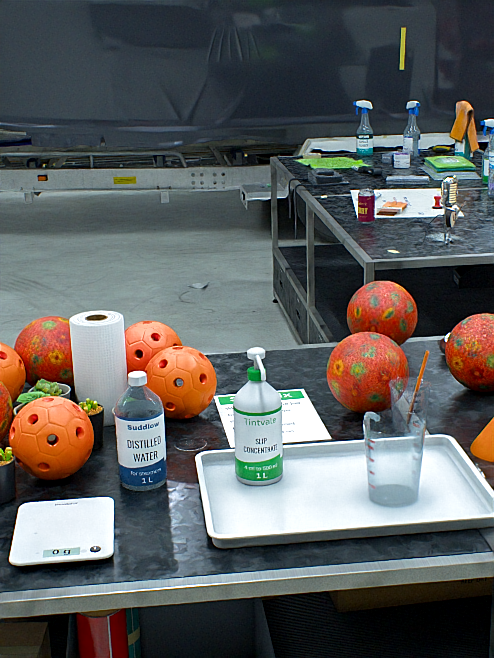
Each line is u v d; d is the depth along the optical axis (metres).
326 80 7.085
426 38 7.050
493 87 7.238
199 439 2.257
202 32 6.872
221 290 6.415
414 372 2.605
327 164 5.587
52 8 6.729
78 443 2.032
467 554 1.776
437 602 2.557
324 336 4.537
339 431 2.276
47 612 1.692
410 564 1.750
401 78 7.138
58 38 6.810
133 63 6.909
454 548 1.796
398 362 2.292
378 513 1.912
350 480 2.042
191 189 7.571
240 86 7.038
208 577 1.730
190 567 1.761
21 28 6.773
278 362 2.701
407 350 2.761
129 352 2.471
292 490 2.009
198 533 1.870
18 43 6.813
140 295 6.361
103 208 8.910
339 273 5.466
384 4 6.926
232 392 2.512
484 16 7.040
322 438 2.242
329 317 4.751
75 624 2.245
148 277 6.751
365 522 1.882
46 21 6.761
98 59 6.881
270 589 1.724
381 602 2.536
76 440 2.028
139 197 9.332
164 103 7.033
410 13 6.972
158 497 2.006
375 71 7.098
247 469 2.022
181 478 2.080
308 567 1.750
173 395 2.282
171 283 6.599
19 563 1.755
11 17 6.740
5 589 1.712
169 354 2.309
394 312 2.668
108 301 6.259
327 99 7.138
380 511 1.919
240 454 2.024
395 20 6.978
